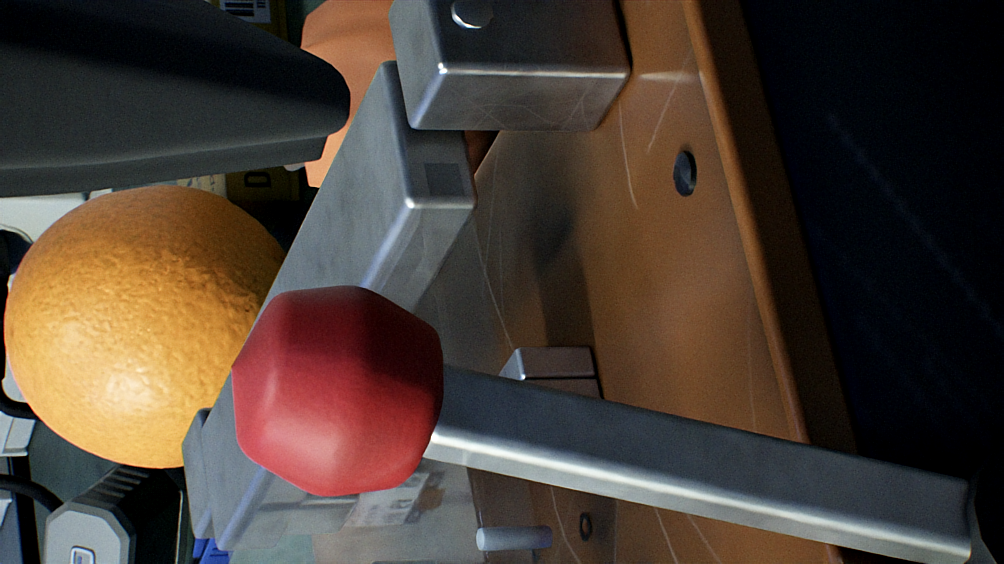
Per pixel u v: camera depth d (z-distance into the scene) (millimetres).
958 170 331
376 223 358
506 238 392
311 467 271
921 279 321
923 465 307
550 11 346
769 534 309
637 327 346
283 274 402
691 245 329
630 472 282
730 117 322
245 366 274
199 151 82
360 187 364
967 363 316
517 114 349
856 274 318
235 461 430
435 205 346
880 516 289
